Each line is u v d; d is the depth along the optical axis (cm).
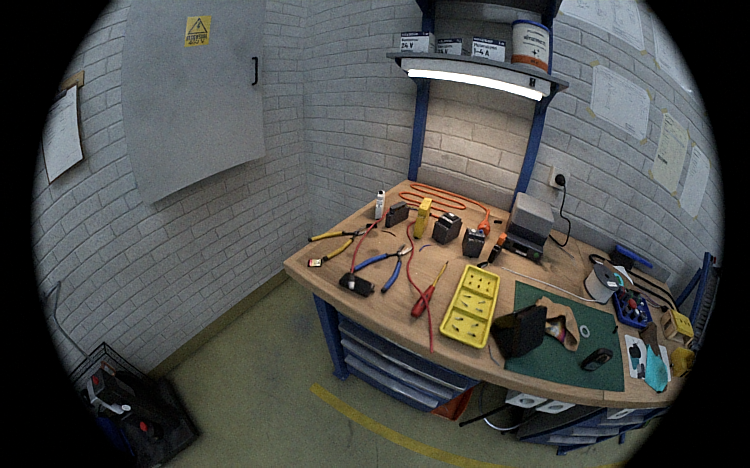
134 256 51.7
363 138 104.2
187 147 54.2
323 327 66.8
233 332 107.5
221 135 65.2
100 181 30.4
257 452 48.5
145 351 53.1
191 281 84.0
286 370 94.7
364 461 55.4
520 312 28.9
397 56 50.2
